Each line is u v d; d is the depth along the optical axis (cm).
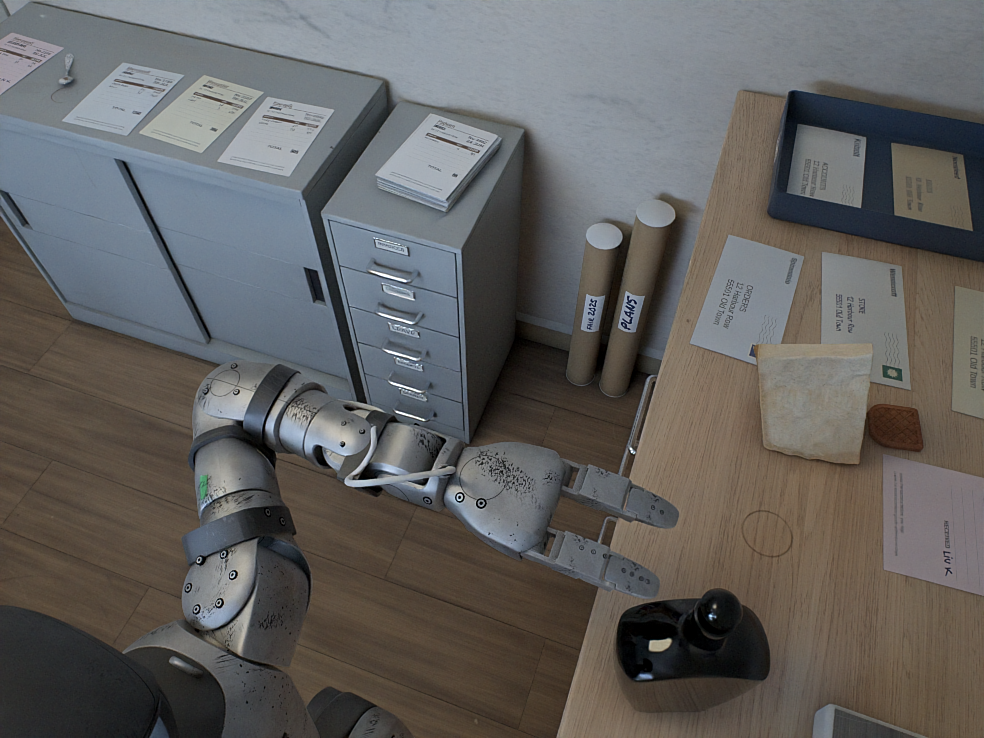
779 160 111.8
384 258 143.2
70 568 171.3
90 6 170.1
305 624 164.2
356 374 187.8
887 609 78.5
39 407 196.4
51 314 214.7
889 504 85.3
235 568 54.4
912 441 89.6
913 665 75.2
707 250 108.6
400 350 166.8
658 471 87.7
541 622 164.7
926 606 78.7
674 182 152.9
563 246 177.9
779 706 72.9
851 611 78.3
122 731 33.6
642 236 152.4
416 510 180.0
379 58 154.0
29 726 31.8
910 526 83.7
